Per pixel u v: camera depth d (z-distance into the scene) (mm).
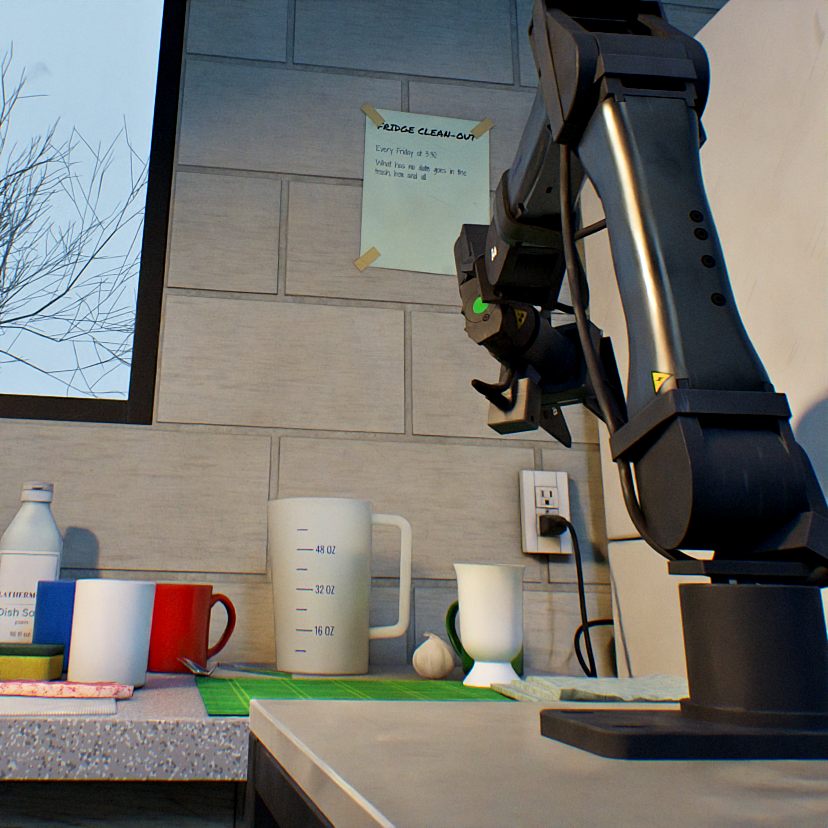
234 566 1360
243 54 1641
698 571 440
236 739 730
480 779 331
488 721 483
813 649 417
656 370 493
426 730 446
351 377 1477
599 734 389
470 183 1618
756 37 1106
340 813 317
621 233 556
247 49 1645
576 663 1383
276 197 1560
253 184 1562
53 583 1110
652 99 585
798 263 1000
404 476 1437
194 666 1110
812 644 418
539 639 1387
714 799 308
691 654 439
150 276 1515
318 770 357
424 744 404
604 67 592
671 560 485
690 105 586
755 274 1074
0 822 724
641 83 600
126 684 861
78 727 717
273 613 1346
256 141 1589
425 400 1482
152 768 715
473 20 1733
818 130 984
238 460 1411
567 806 292
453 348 1517
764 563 439
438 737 425
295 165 1584
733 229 1123
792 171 1021
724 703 418
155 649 1130
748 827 271
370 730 441
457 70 1692
